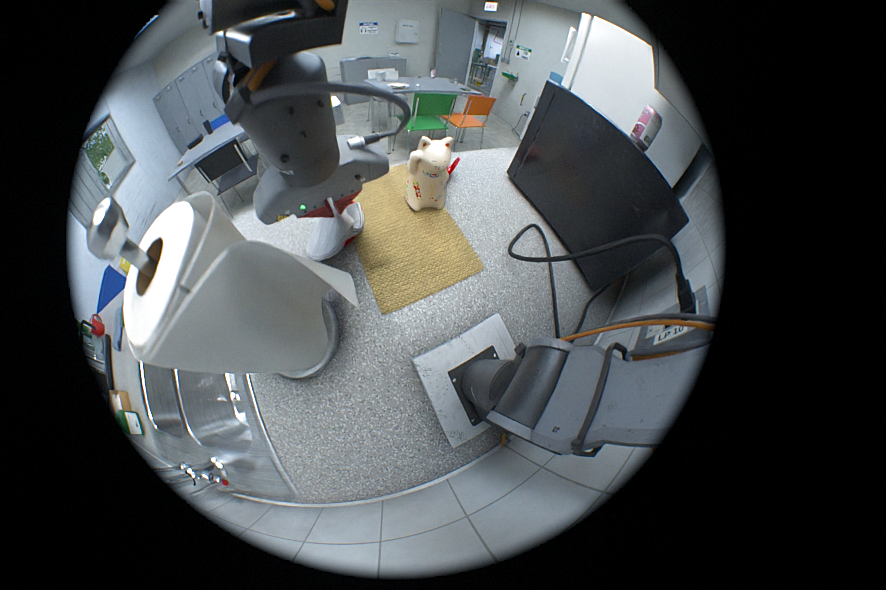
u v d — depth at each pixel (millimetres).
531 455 98
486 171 466
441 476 134
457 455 154
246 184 1784
